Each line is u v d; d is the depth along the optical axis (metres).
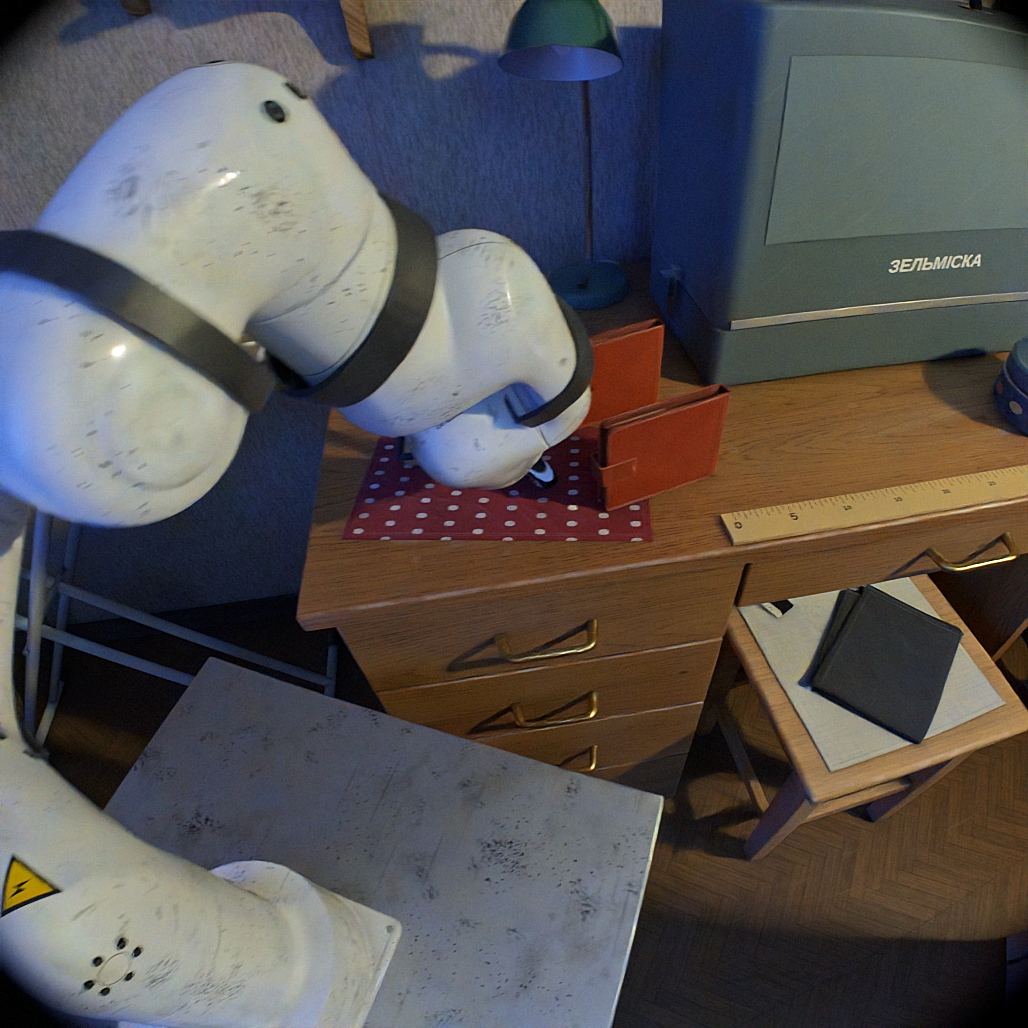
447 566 0.518
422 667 0.601
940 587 0.938
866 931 0.879
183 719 0.519
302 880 0.354
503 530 0.541
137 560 1.266
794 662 0.765
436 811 0.450
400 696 0.638
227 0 0.621
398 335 0.246
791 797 0.750
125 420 0.152
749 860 0.972
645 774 0.908
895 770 0.656
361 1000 0.353
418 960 0.379
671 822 1.040
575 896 0.401
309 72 0.694
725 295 0.583
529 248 0.898
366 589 0.508
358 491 0.595
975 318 0.627
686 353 0.715
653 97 0.765
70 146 0.701
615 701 0.710
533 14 0.509
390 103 0.734
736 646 0.795
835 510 0.518
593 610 0.566
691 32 0.517
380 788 0.466
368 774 0.474
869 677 0.729
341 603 0.500
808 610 0.816
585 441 0.617
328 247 0.202
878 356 0.651
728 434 0.606
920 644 0.752
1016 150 0.490
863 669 0.737
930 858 0.941
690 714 0.766
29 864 0.180
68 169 0.721
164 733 0.511
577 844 0.425
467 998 0.361
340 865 0.426
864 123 0.469
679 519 0.532
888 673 0.730
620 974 0.364
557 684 0.662
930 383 0.638
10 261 0.148
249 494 1.175
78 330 0.143
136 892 0.203
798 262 0.559
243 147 0.164
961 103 0.459
